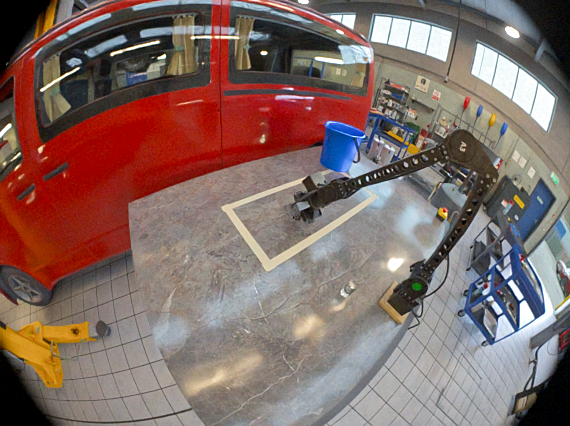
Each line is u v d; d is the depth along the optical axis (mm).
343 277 601
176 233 637
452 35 1791
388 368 860
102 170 602
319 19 767
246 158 1174
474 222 2422
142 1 228
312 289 559
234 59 702
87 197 602
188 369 320
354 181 491
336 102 1279
